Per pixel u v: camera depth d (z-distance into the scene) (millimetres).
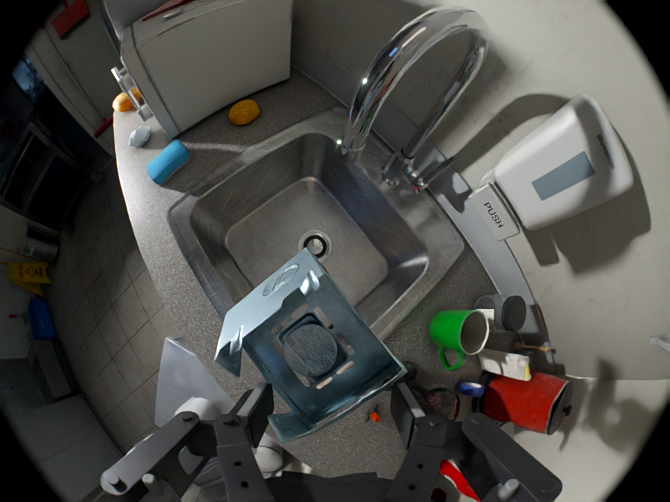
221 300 327
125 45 124
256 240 529
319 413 115
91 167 1101
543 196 165
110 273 1004
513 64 136
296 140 429
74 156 1057
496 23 105
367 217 520
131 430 729
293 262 131
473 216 380
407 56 86
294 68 481
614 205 101
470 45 114
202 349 303
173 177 359
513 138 217
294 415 109
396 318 366
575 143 94
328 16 278
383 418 322
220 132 397
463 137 296
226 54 273
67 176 847
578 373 227
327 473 275
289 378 123
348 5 229
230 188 406
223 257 441
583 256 185
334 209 580
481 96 216
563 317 262
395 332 363
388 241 510
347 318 128
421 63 251
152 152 361
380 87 106
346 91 428
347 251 560
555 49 66
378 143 445
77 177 881
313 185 586
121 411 756
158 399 354
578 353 228
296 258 133
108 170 1142
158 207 340
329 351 119
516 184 193
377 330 357
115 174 1151
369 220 521
